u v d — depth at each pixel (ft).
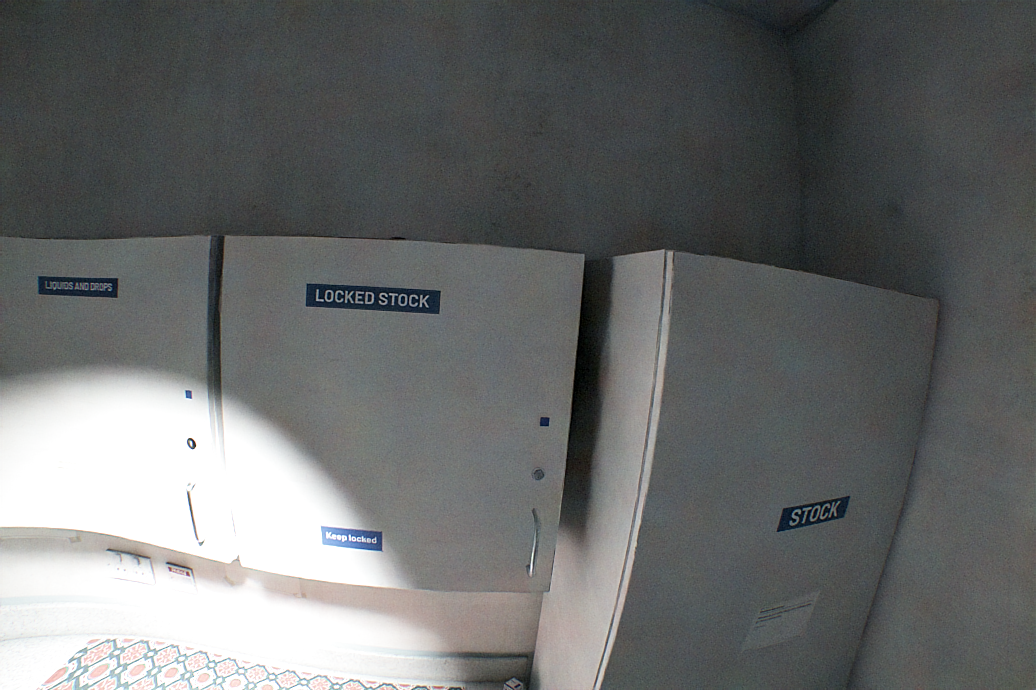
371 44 2.958
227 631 3.209
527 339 2.392
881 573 2.154
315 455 2.344
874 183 2.510
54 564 3.068
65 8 2.632
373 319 2.306
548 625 3.194
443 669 3.433
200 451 2.273
